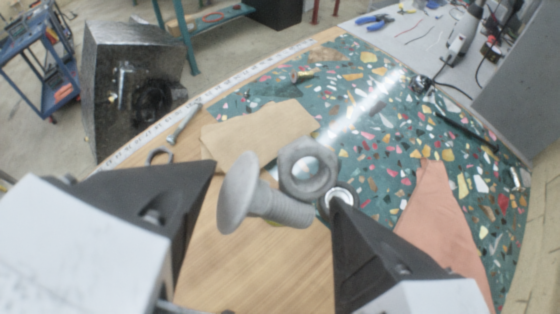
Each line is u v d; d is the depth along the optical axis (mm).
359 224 87
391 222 328
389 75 532
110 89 849
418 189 345
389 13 784
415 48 634
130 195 50
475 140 432
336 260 89
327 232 320
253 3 2244
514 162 403
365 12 2796
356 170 378
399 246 76
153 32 1065
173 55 1026
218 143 364
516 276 253
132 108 1013
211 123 421
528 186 364
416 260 68
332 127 427
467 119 469
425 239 292
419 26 750
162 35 1074
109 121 936
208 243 302
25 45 891
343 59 554
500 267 270
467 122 463
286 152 100
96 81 766
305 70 518
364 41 620
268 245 306
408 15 804
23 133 1426
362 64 548
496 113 440
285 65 525
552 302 149
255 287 272
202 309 248
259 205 94
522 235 299
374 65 551
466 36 584
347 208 102
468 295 51
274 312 254
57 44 2112
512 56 335
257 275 282
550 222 246
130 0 3184
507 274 261
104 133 945
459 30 593
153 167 71
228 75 1845
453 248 285
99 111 858
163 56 983
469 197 352
